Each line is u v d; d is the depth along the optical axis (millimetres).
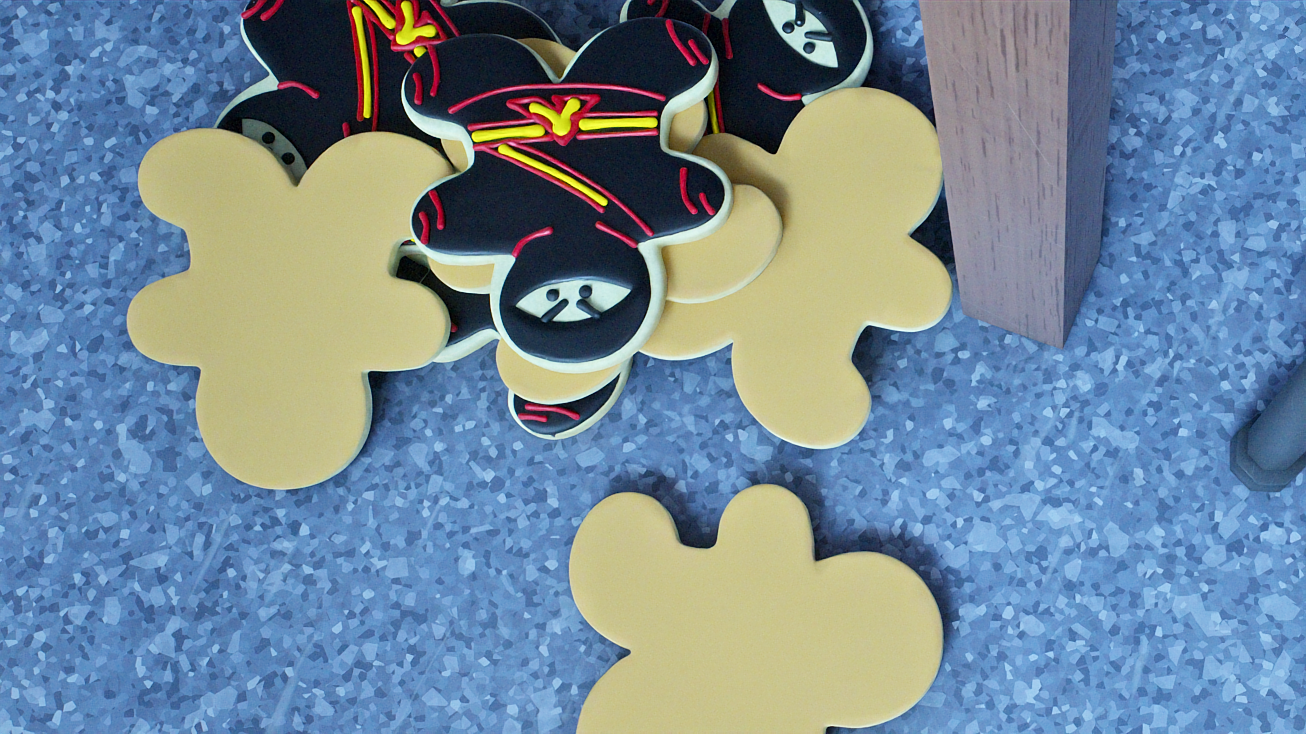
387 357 551
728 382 565
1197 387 564
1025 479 557
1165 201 577
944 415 562
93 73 589
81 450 561
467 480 558
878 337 568
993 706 542
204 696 544
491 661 546
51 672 546
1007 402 563
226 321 550
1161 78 587
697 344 548
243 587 551
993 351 567
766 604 539
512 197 543
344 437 550
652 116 548
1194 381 564
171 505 557
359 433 550
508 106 548
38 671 546
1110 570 551
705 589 540
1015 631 547
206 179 551
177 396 565
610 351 533
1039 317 543
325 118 563
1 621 549
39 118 586
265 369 550
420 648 547
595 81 551
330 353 551
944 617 548
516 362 540
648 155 546
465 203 542
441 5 573
